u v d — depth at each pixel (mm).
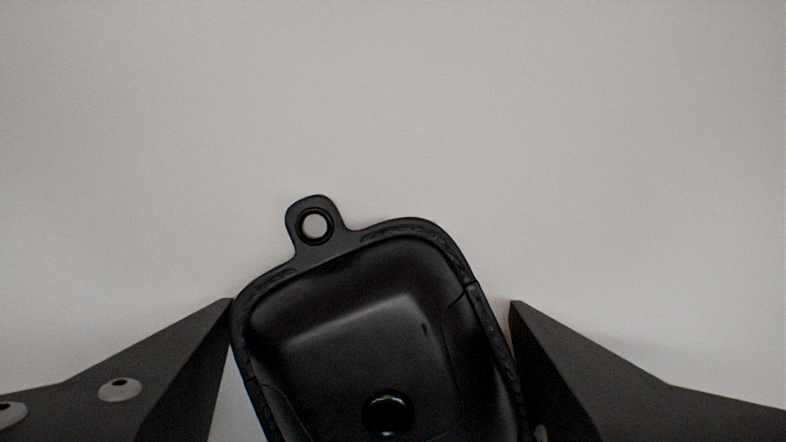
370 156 141
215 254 141
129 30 136
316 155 140
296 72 138
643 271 146
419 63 140
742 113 144
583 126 143
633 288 146
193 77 137
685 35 142
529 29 140
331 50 138
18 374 141
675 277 146
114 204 139
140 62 137
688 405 90
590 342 113
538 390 113
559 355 107
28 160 137
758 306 148
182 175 139
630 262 146
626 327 147
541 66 141
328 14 138
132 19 136
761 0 142
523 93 141
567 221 144
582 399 91
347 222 142
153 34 136
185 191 139
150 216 139
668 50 142
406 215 142
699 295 147
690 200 145
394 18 139
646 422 85
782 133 145
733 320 148
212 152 139
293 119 139
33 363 141
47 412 84
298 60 138
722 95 144
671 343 148
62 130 137
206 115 138
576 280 145
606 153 143
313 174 140
